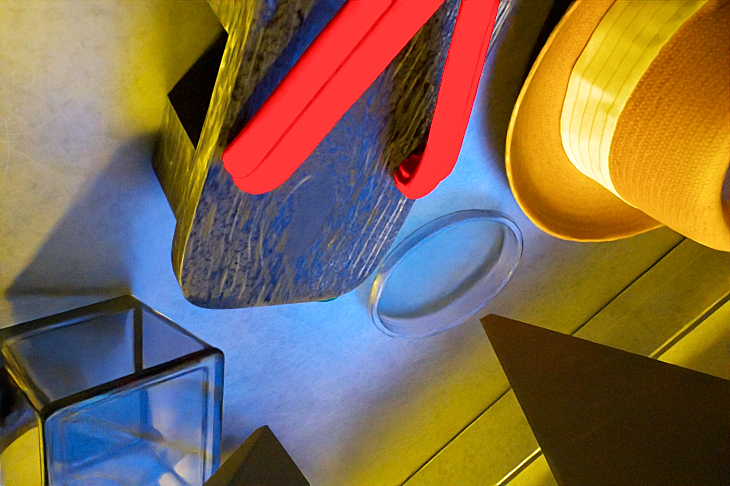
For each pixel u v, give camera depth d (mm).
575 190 550
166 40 334
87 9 311
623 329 685
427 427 706
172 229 407
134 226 395
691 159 409
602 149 461
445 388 671
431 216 499
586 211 570
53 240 378
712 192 413
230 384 524
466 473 728
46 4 303
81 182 363
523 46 433
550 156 507
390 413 656
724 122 393
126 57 331
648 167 435
